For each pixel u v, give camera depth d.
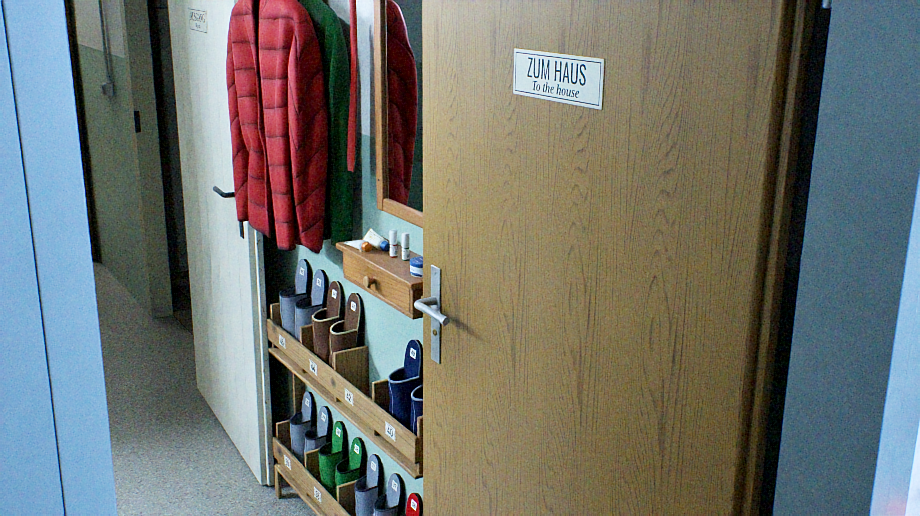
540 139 1.699
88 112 5.515
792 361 1.319
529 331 1.816
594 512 1.724
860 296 1.214
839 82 1.195
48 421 0.656
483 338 1.961
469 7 1.830
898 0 1.116
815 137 1.366
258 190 2.774
